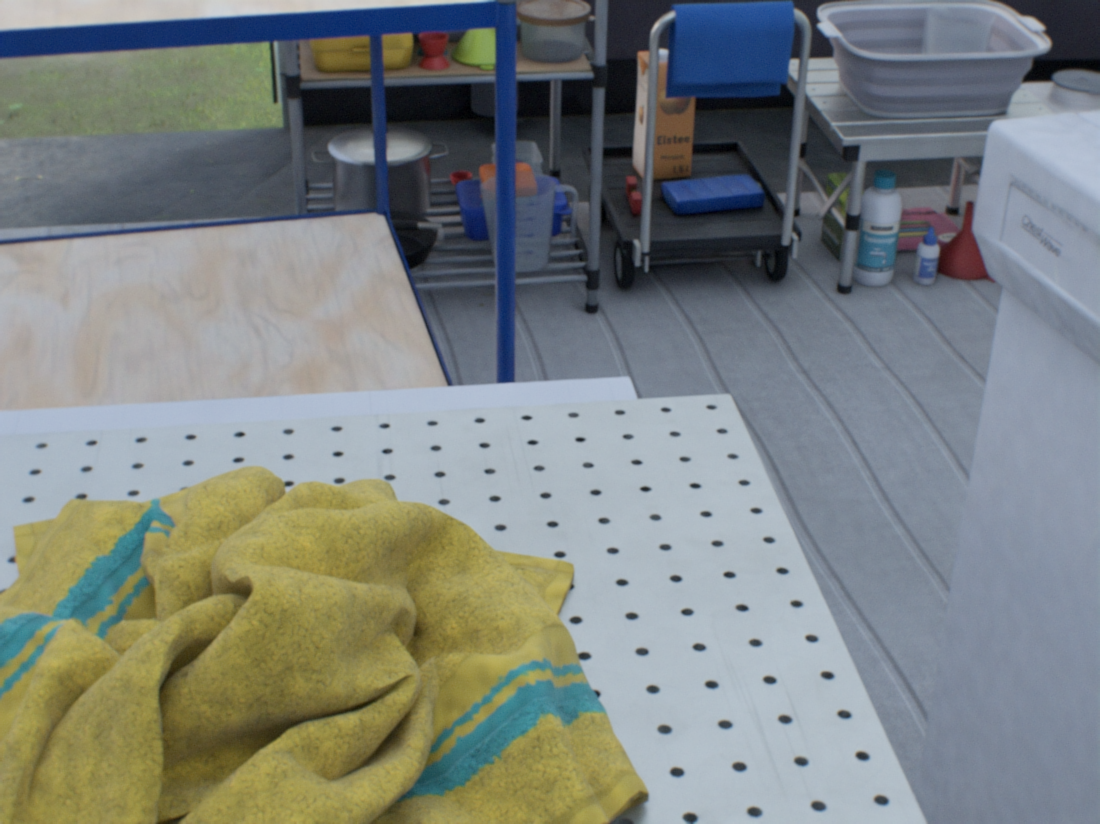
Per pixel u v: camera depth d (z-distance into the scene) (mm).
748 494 817
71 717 602
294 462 836
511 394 905
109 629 694
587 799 598
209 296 2297
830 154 3409
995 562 1282
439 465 836
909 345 2693
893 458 2393
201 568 662
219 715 592
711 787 640
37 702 600
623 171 3041
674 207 2873
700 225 2839
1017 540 1246
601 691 687
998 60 2694
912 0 2920
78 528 732
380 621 628
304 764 597
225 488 700
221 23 1438
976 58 2683
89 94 3647
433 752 633
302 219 2526
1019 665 1269
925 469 2369
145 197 3162
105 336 2192
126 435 856
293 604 591
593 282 2739
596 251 2714
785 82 2584
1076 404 1145
